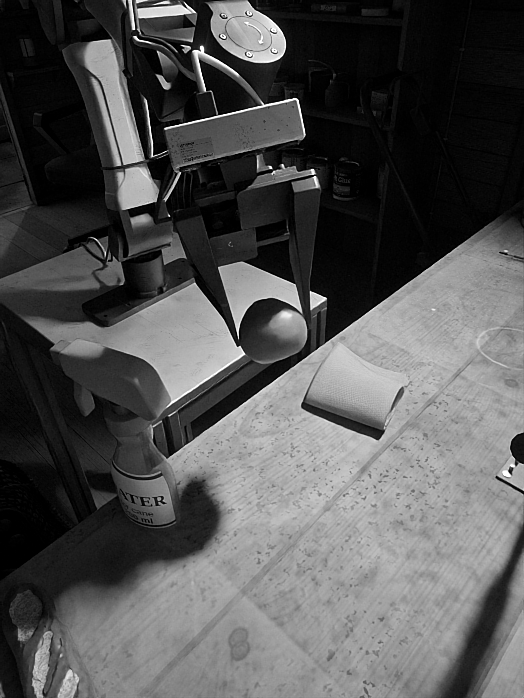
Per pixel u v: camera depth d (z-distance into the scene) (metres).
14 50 2.898
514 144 1.825
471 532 0.457
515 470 0.506
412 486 0.498
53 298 0.804
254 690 0.364
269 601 0.413
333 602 0.412
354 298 2.190
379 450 0.535
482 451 0.530
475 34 1.750
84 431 1.741
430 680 0.366
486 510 0.475
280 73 2.095
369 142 2.149
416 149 1.861
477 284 0.789
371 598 0.413
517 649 0.381
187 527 0.468
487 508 0.476
